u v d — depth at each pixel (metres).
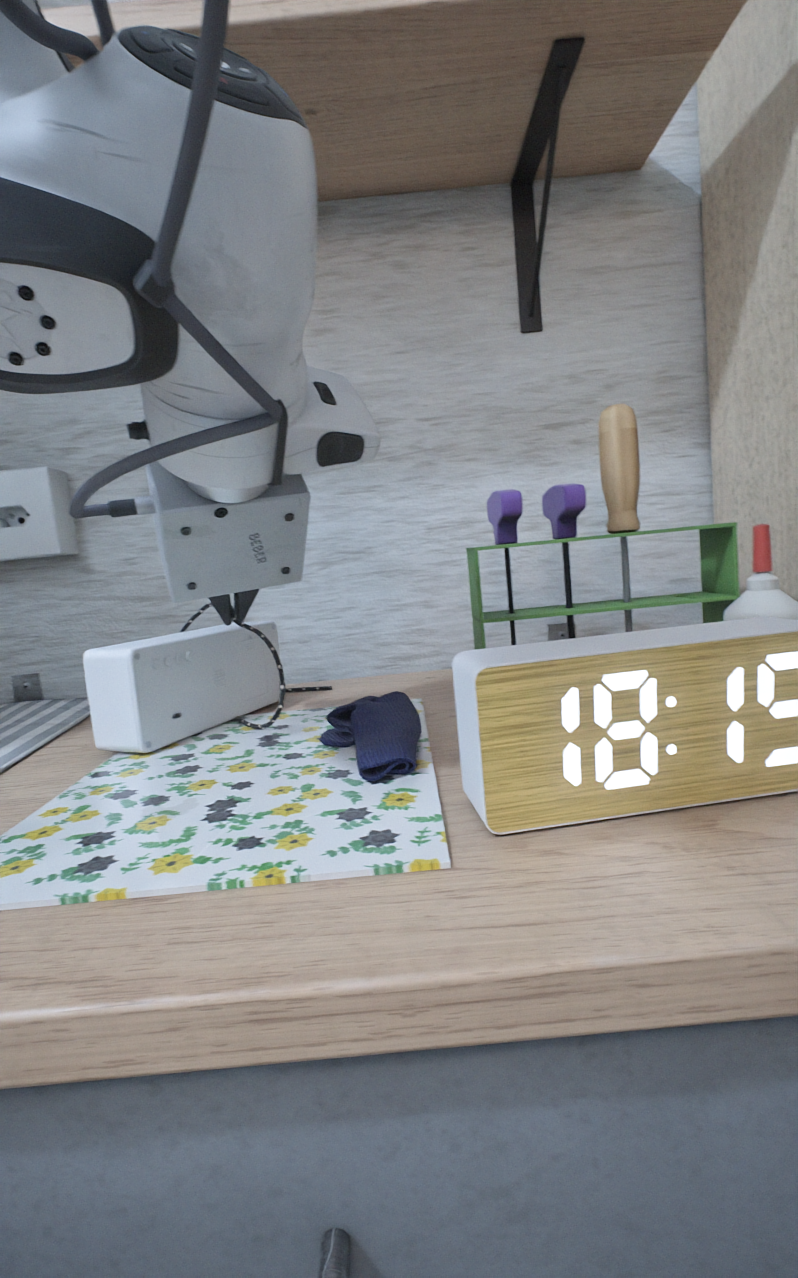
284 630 0.686
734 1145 0.209
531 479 0.670
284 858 0.267
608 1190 0.210
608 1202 0.211
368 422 0.382
